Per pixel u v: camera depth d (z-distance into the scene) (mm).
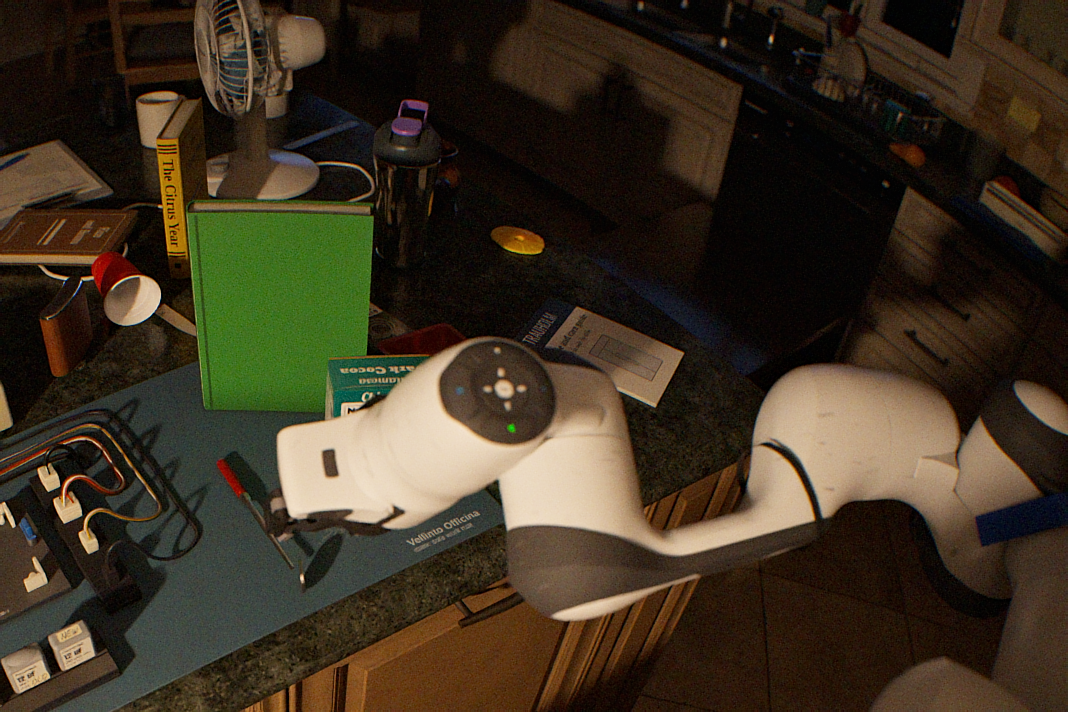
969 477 554
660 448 1060
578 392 556
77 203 1404
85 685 876
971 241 1664
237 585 948
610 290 1247
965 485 561
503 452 525
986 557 566
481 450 527
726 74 2023
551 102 2744
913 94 1925
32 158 1520
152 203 1393
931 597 2090
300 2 3797
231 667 901
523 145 3007
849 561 2150
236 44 1182
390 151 1084
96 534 971
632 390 1110
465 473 554
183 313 1208
